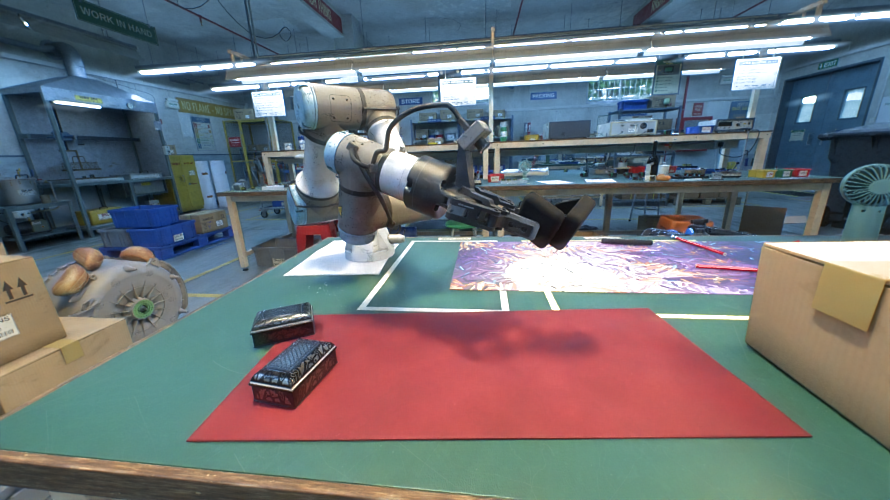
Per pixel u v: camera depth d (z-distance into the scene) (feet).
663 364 1.246
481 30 21.164
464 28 20.718
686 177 8.030
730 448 0.901
